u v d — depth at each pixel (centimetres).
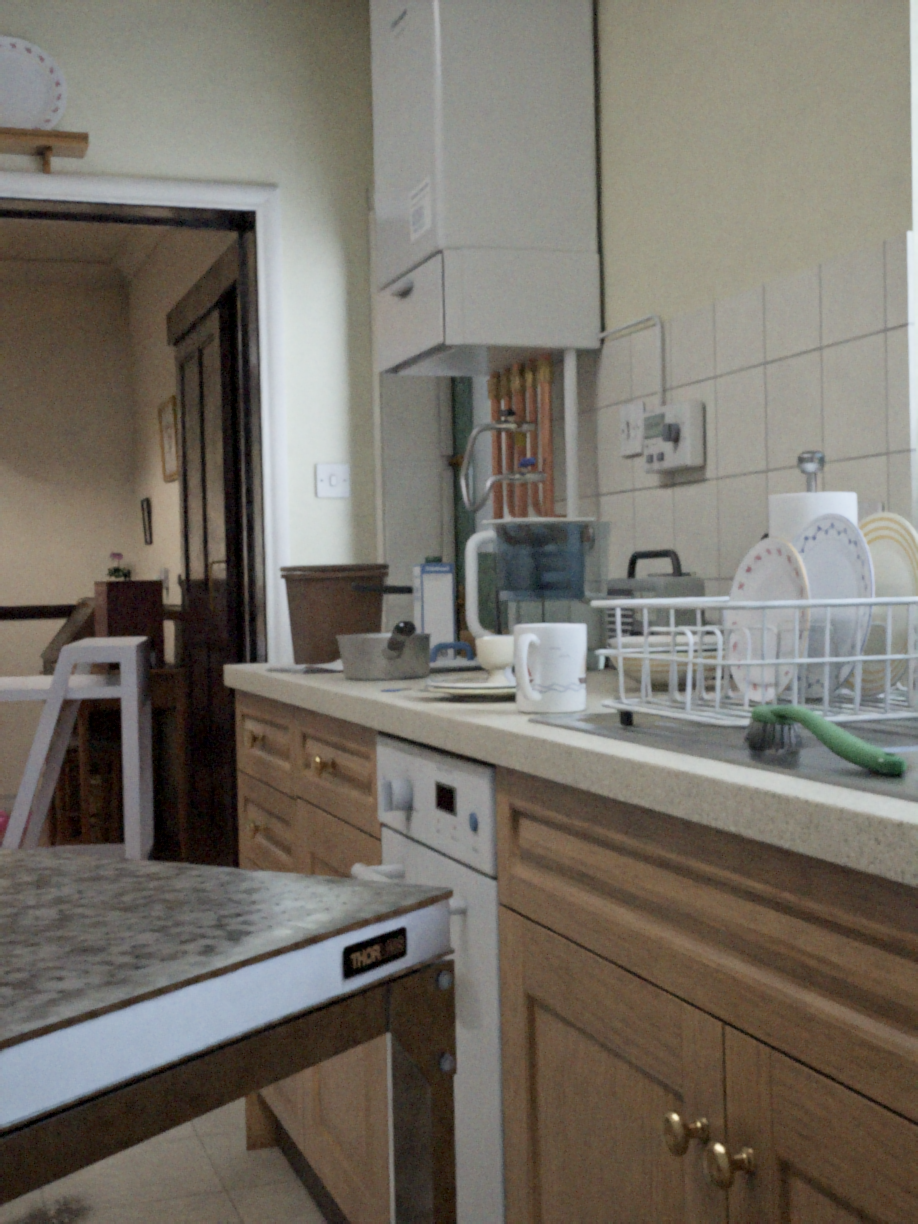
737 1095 121.8
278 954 121.6
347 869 231.2
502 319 278.0
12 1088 99.8
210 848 580.0
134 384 784.8
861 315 207.4
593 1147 148.7
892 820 97.9
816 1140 111.3
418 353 287.7
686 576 256.0
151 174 406.0
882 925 102.9
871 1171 105.0
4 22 394.9
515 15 278.3
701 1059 127.3
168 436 674.5
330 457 420.7
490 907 172.8
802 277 220.7
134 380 784.4
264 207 413.8
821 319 216.4
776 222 228.5
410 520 421.3
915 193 197.8
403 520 420.7
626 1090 142.0
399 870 203.0
